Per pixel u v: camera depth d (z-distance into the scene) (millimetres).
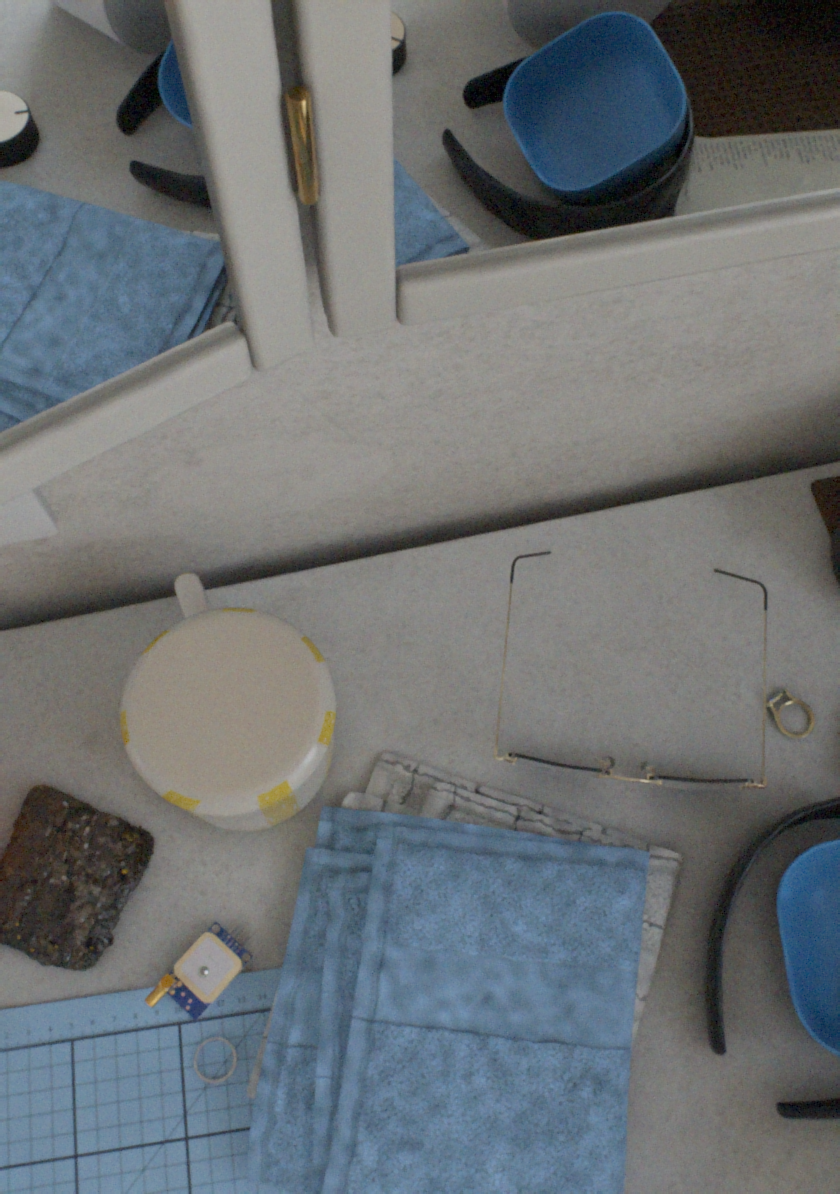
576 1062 519
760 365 582
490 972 535
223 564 652
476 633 628
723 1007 560
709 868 584
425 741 605
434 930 541
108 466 529
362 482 600
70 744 600
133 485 550
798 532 654
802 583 643
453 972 534
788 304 535
